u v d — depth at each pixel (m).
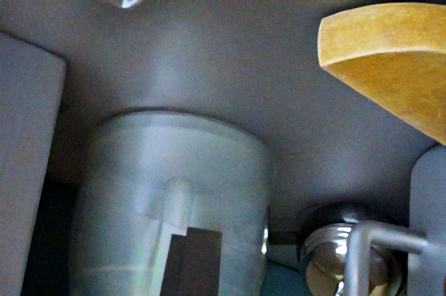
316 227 0.681
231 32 0.508
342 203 0.679
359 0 0.471
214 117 0.594
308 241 0.681
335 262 0.660
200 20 0.501
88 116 0.611
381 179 0.646
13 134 0.513
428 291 0.553
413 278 0.576
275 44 0.514
